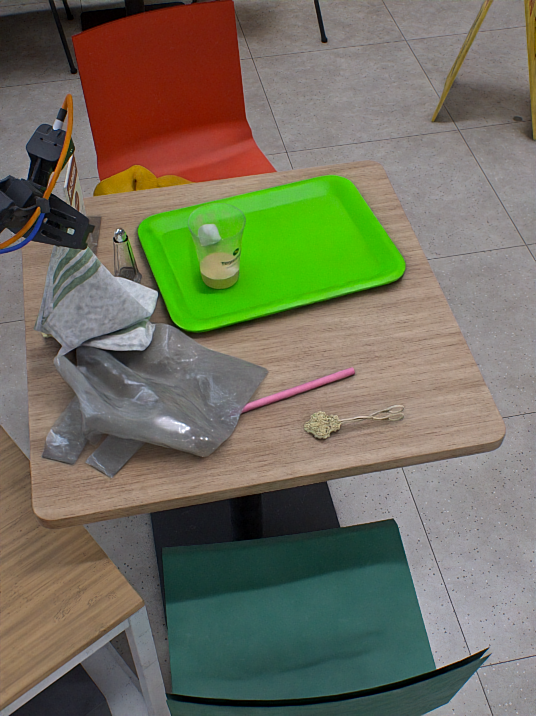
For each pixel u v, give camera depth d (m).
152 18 2.084
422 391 1.417
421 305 1.540
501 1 3.715
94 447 1.351
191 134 2.280
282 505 2.128
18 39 3.545
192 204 1.719
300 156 3.038
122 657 1.905
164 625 1.951
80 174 2.982
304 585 1.521
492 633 1.934
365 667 1.426
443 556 2.055
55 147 1.139
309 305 1.542
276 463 1.330
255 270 1.593
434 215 2.834
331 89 3.300
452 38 3.528
